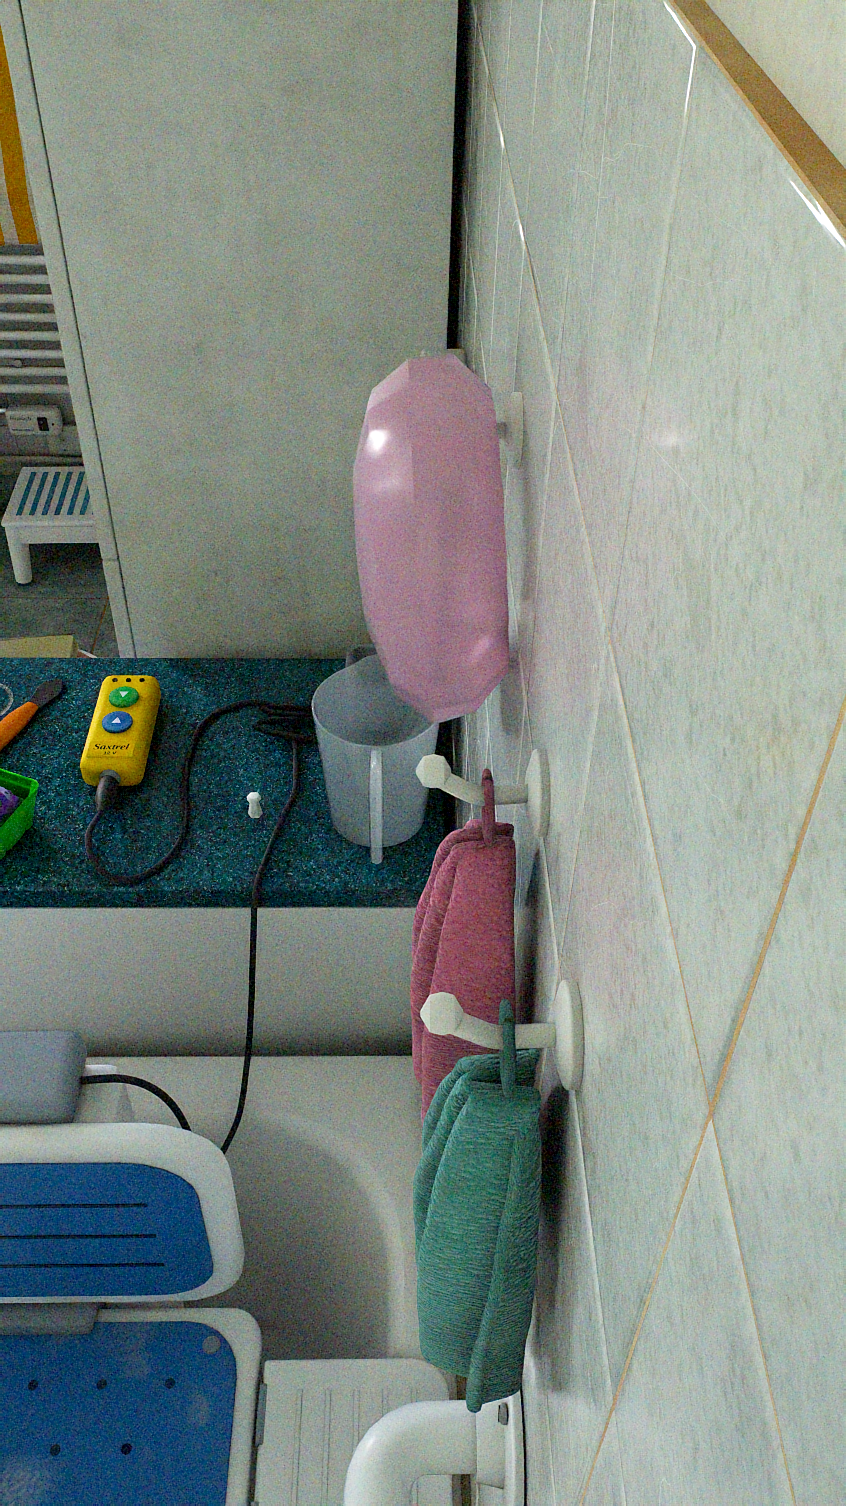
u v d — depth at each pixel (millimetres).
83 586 2826
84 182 1052
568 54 430
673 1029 266
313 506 1273
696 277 248
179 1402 978
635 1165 308
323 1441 962
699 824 245
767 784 200
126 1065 1224
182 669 1340
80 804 1184
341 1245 1210
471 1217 441
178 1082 1210
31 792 1123
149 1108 1189
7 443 2966
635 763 313
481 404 575
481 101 852
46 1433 959
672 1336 267
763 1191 202
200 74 998
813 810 179
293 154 1041
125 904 1121
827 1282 172
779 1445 196
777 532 196
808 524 181
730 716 222
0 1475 937
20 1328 1006
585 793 394
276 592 1345
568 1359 424
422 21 975
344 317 1137
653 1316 287
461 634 564
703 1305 241
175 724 1273
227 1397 981
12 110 2385
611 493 343
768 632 200
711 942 235
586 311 388
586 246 388
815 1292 177
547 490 486
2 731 1238
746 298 213
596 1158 367
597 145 368
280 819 1163
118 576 1329
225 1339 1015
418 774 481
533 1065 428
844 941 166
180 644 1391
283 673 1338
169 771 1220
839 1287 168
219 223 1078
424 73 1000
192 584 1336
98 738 1201
